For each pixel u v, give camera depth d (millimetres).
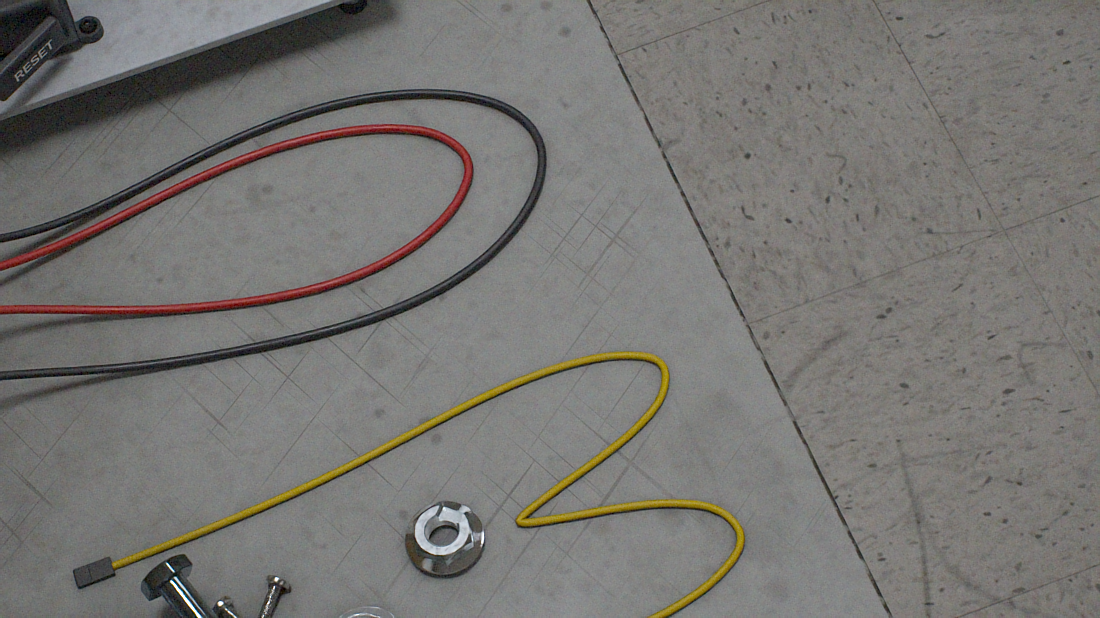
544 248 954
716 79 2060
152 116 1002
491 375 928
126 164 991
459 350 934
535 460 908
